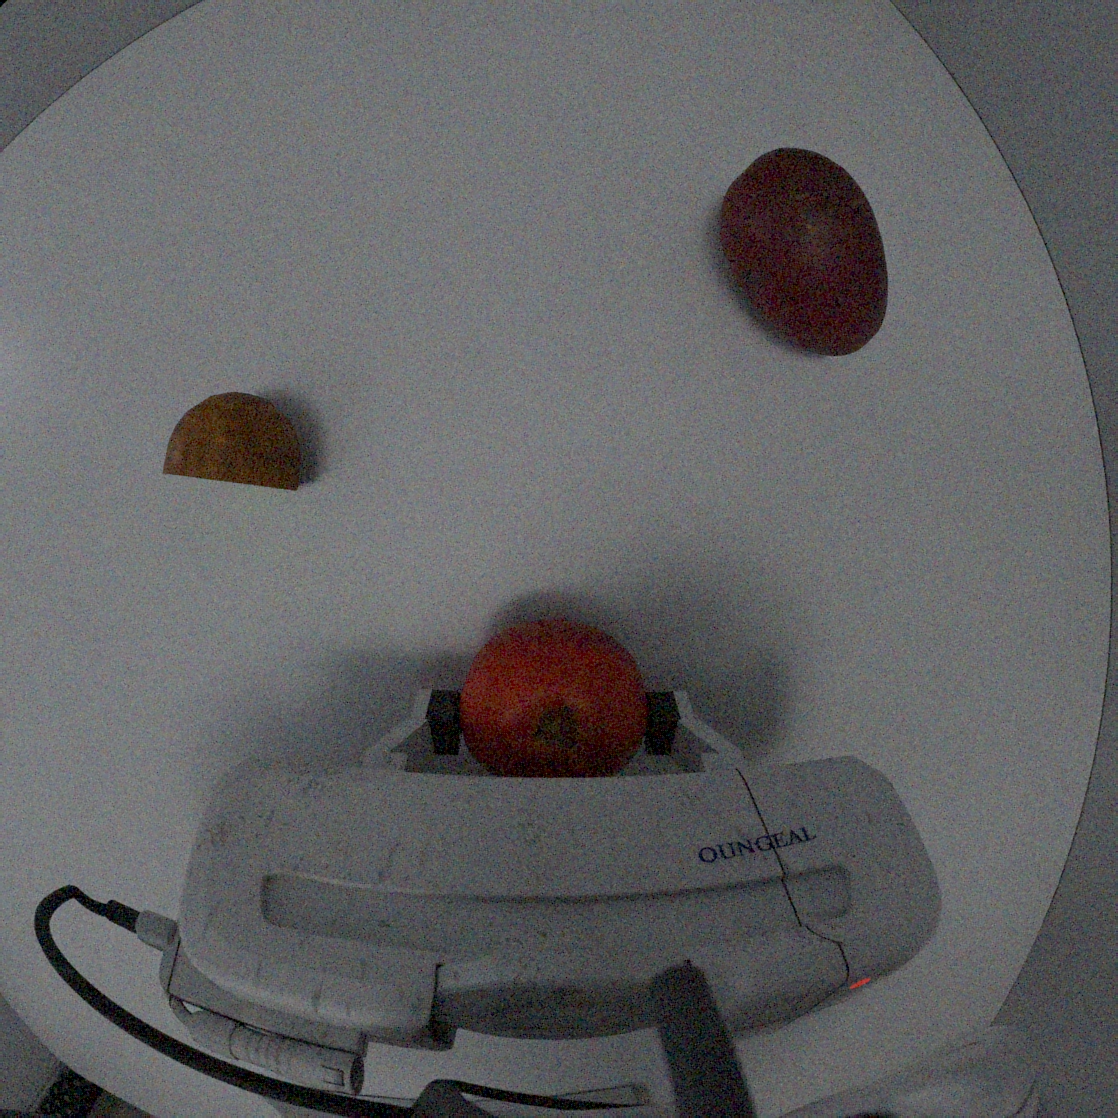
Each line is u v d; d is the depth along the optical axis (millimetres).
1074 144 130
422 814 121
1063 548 227
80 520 194
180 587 201
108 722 204
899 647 223
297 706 209
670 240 201
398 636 209
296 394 198
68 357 185
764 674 219
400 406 201
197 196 183
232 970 73
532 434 205
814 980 72
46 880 208
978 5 110
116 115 165
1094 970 169
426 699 174
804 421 211
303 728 210
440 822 120
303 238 191
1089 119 102
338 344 197
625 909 103
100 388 189
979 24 126
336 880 101
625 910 102
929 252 207
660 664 216
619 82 191
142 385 191
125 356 189
